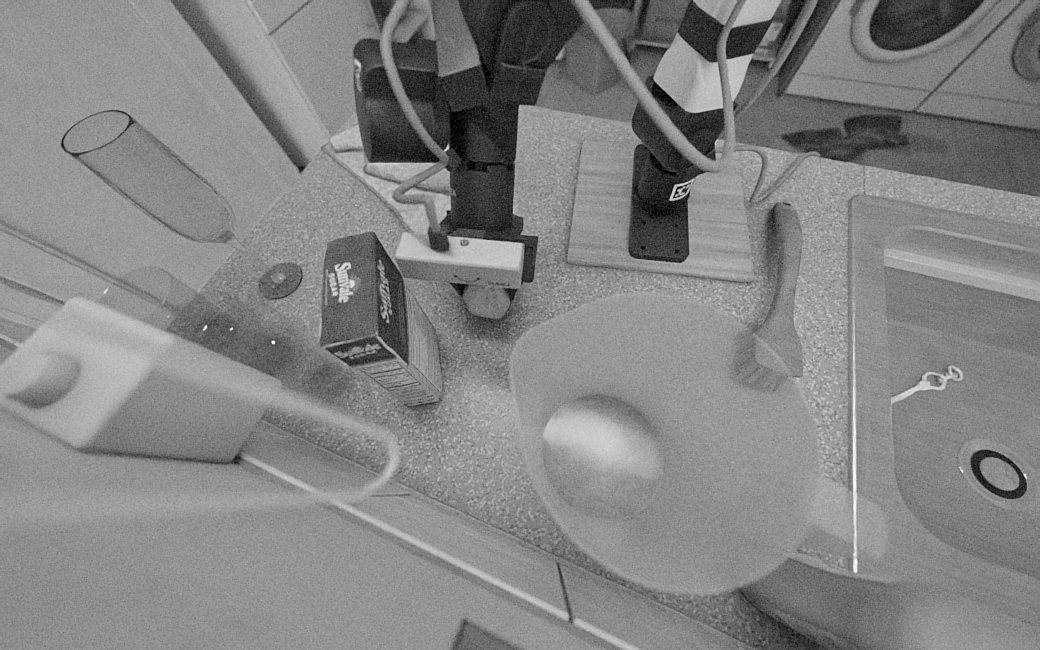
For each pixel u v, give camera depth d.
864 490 0.317
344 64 1.447
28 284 0.957
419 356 0.314
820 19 1.621
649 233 0.437
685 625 0.269
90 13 0.933
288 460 0.255
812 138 1.735
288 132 1.565
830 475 0.328
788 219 0.417
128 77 1.033
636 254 0.427
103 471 0.134
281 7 1.163
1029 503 0.448
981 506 0.451
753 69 2.023
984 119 1.700
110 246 1.102
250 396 0.207
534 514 0.330
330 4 1.315
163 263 1.246
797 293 0.410
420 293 0.444
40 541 0.085
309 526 0.167
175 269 1.286
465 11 0.211
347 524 0.193
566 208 0.489
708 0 0.269
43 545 0.084
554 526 0.324
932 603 0.162
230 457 0.207
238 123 1.328
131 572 0.087
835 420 0.348
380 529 0.197
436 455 0.358
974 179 1.582
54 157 0.946
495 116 0.257
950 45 1.532
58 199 0.974
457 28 0.217
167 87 1.120
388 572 0.153
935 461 0.476
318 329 0.431
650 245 0.429
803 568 0.237
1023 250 0.416
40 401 0.145
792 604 0.233
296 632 0.091
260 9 1.109
